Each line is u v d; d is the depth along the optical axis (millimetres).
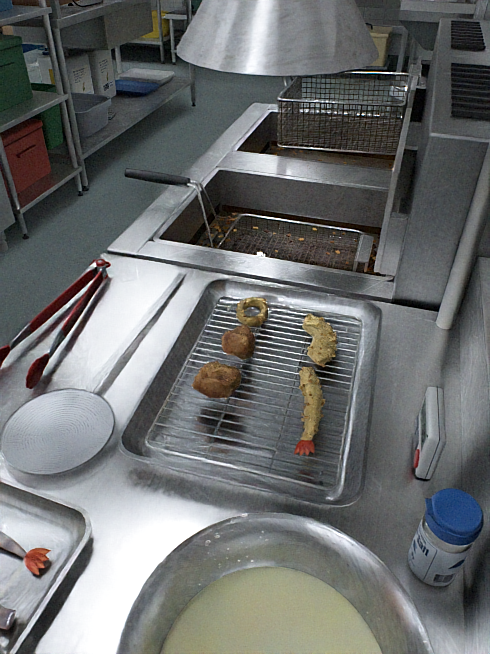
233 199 1216
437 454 517
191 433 589
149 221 983
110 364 662
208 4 398
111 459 563
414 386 652
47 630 430
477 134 636
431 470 533
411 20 2989
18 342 695
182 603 412
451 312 721
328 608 414
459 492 426
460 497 422
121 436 549
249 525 425
